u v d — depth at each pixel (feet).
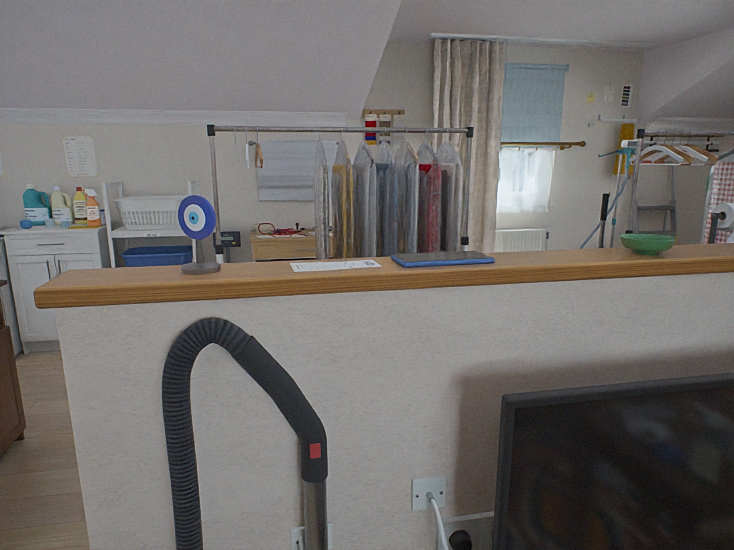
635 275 2.768
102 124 12.391
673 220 15.584
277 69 10.955
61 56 9.953
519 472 2.278
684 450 2.438
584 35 12.713
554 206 15.207
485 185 13.539
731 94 13.759
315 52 10.467
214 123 12.829
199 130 12.843
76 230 11.422
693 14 10.899
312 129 7.710
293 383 2.452
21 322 11.678
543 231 14.851
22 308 11.615
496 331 2.733
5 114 11.790
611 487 2.401
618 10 10.586
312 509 2.554
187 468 2.367
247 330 2.467
